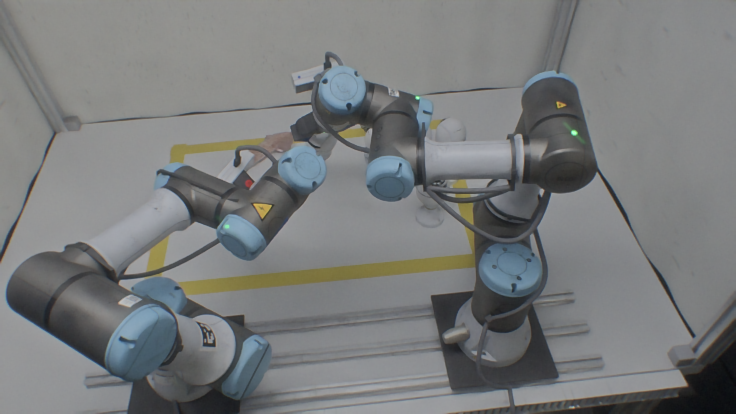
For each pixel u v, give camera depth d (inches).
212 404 34.67
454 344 37.03
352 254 43.74
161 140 53.92
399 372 36.88
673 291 40.19
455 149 26.70
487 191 26.77
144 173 50.78
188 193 27.33
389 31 52.27
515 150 25.85
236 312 40.39
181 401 34.72
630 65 42.88
